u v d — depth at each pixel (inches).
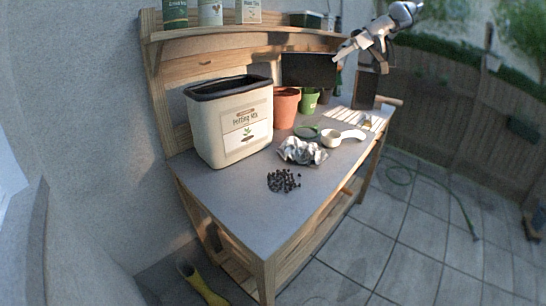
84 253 13.72
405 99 72.63
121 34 15.75
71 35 11.20
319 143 27.15
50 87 11.27
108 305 11.31
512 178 39.59
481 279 23.87
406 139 78.58
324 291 35.20
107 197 20.33
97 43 14.02
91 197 18.39
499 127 42.14
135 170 22.91
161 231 29.03
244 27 20.28
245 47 29.66
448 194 55.35
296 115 35.74
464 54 77.72
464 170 59.80
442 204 51.87
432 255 36.94
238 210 17.21
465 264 30.37
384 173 69.92
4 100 5.50
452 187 58.11
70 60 12.24
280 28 24.32
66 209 14.57
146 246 27.22
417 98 68.29
